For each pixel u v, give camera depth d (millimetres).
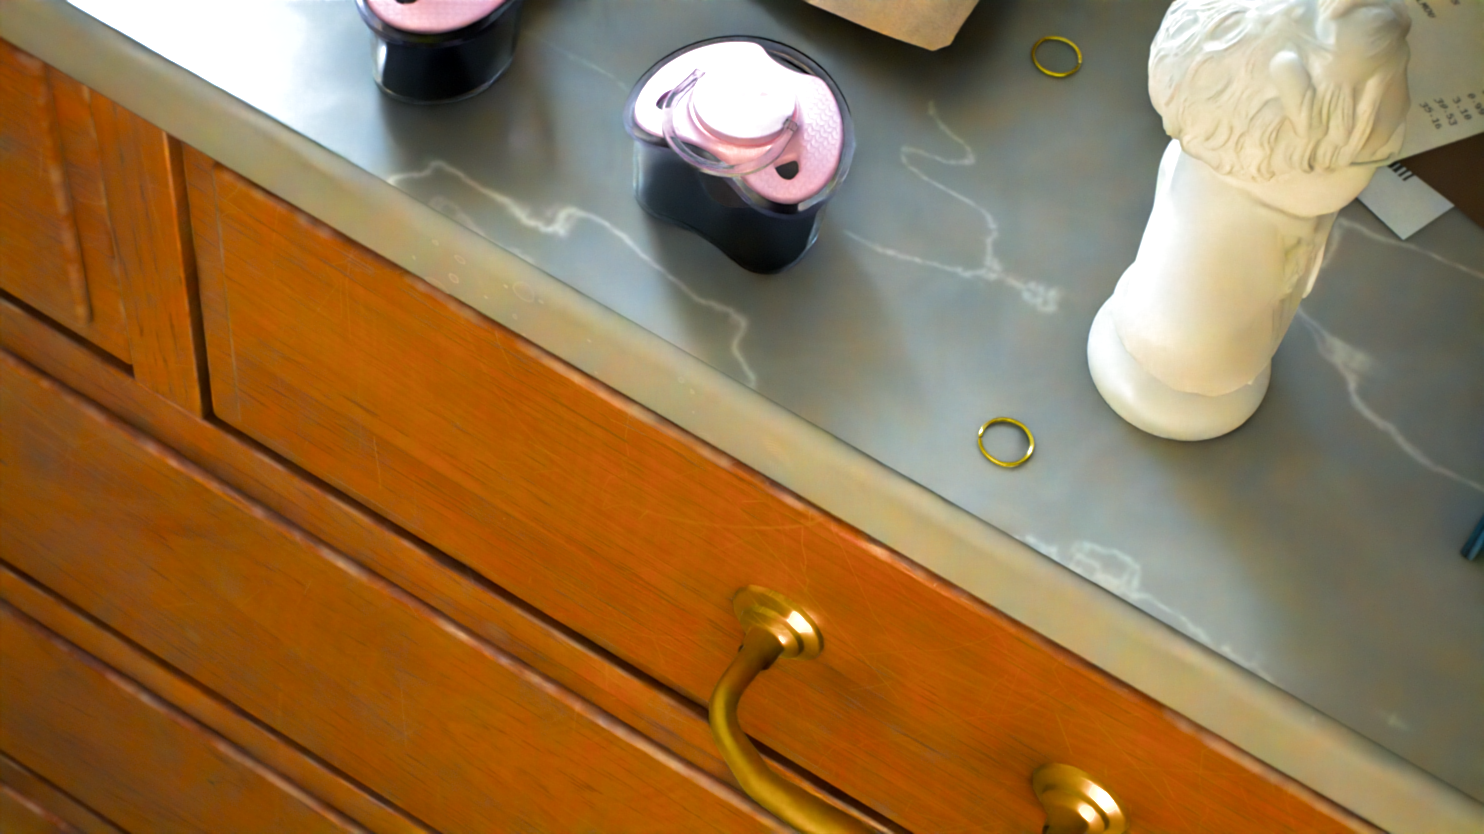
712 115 558
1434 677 547
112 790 1046
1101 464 566
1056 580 552
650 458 640
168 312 728
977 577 565
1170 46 495
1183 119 495
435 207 585
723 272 583
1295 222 519
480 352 648
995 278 590
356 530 762
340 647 824
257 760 945
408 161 591
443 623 774
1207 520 561
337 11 612
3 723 1060
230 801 981
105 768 1032
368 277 651
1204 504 564
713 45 578
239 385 731
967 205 600
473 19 577
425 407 683
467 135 596
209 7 608
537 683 767
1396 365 588
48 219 722
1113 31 633
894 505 563
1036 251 595
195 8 608
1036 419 571
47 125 686
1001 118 615
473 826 870
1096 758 629
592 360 586
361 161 589
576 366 593
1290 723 542
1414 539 564
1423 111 625
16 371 807
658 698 735
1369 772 539
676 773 758
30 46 621
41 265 744
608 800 797
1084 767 635
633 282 579
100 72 612
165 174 673
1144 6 638
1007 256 593
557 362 635
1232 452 571
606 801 799
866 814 721
